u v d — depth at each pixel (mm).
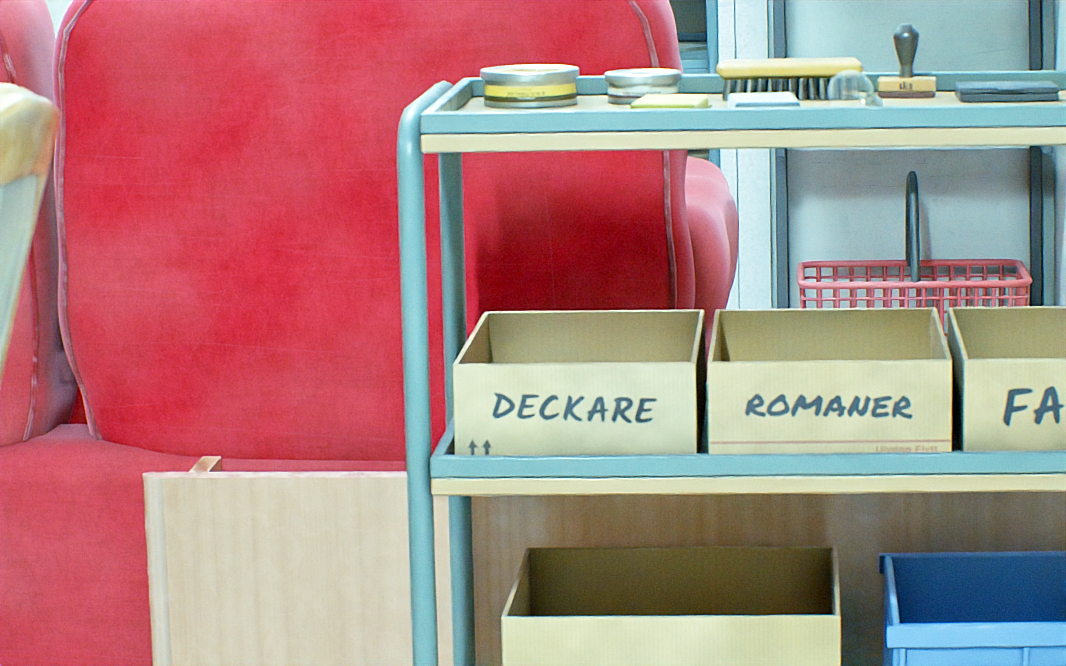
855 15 5547
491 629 3451
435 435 3597
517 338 3265
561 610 3301
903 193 5591
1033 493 3373
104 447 3658
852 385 2928
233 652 3482
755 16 5551
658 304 3560
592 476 2938
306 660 3476
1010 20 5523
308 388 3603
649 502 3412
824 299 5329
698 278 3752
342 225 3554
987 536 3385
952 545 3390
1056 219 5516
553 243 3536
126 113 3552
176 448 3641
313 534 3451
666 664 3007
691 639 3000
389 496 3437
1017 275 5514
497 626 3450
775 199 5614
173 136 3547
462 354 3014
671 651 3004
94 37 3533
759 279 5628
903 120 2856
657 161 3533
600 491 2938
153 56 3517
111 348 3613
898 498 3387
